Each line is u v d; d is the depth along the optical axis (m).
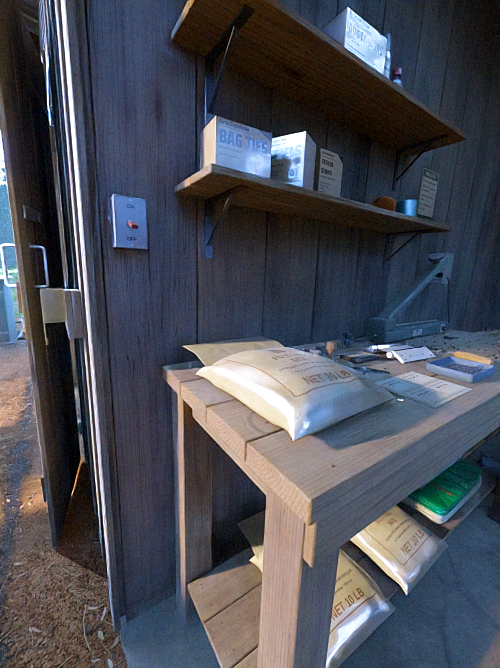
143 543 0.903
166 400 0.856
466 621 0.983
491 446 2.029
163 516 0.926
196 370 0.782
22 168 0.986
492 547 1.259
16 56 0.981
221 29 0.649
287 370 0.533
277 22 0.626
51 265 1.287
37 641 0.892
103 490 0.783
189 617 0.923
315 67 0.758
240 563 0.953
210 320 0.888
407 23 1.126
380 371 0.821
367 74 0.777
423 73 1.238
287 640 0.454
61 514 1.257
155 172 0.724
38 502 1.416
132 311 0.755
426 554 0.953
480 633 0.950
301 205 0.833
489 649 0.910
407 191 1.333
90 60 0.613
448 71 1.337
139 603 0.937
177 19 0.688
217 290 0.882
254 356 0.620
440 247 1.604
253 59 0.737
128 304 0.747
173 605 1.000
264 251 0.952
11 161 0.895
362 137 1.106
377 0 1.021
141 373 0.799
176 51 0.700
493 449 1.993
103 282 0.708
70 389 1.542
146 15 0.653
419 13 1.154
